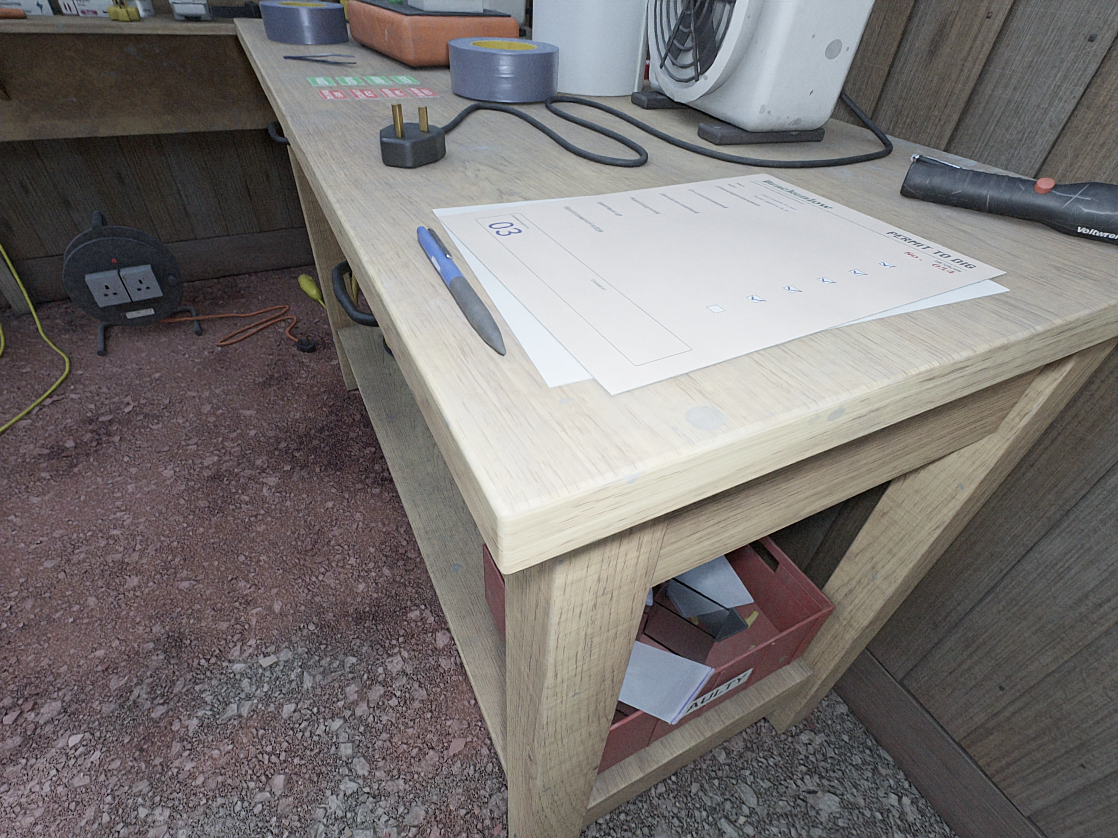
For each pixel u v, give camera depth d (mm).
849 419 251
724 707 790
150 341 1756
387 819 840
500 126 561
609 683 404
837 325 283
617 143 537
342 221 355
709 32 546
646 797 881
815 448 253
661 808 871
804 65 509
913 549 633
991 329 292
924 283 327
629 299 290
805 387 241
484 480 189
